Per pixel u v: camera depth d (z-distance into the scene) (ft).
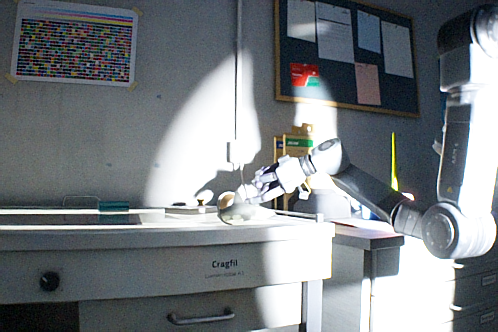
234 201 2.854
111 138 4.313
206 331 2.383
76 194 4.122
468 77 1.831
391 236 2.781
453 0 7.036
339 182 3.174
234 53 4.995
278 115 5.214
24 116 3.922
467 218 1.910
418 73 6.421
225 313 2.424
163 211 3.888
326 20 5.595
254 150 5.043
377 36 6.006
